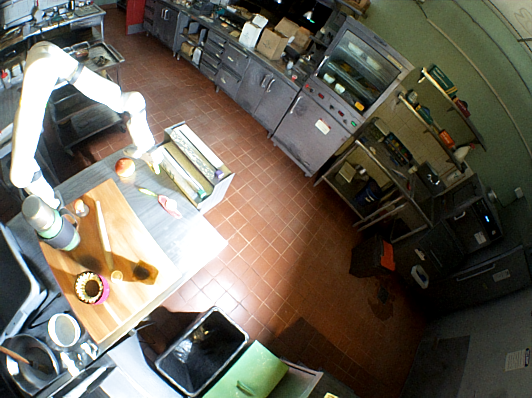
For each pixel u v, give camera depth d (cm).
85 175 81.8
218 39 226.0
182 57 317.1
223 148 243.7
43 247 56.4
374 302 211.8
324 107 196.4
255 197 225.9
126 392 40.7
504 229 134.0
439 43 133.9
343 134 197.8
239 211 210.2
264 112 252.3
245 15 243.3
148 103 236.9
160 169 99.4
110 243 70.3
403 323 210.0
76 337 46.8
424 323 221.8
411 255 205.9
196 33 266.9
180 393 76.6
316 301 189.5
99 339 51.2
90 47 134.4
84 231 67.6
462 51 120.0
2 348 25.1
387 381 160.3
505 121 117.9
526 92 84.1
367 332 188.4
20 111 28.7
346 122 189.4
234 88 260.6
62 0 140.6
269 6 395.7
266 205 225.9
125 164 87.5
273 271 190.9
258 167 248.7
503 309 116.7
